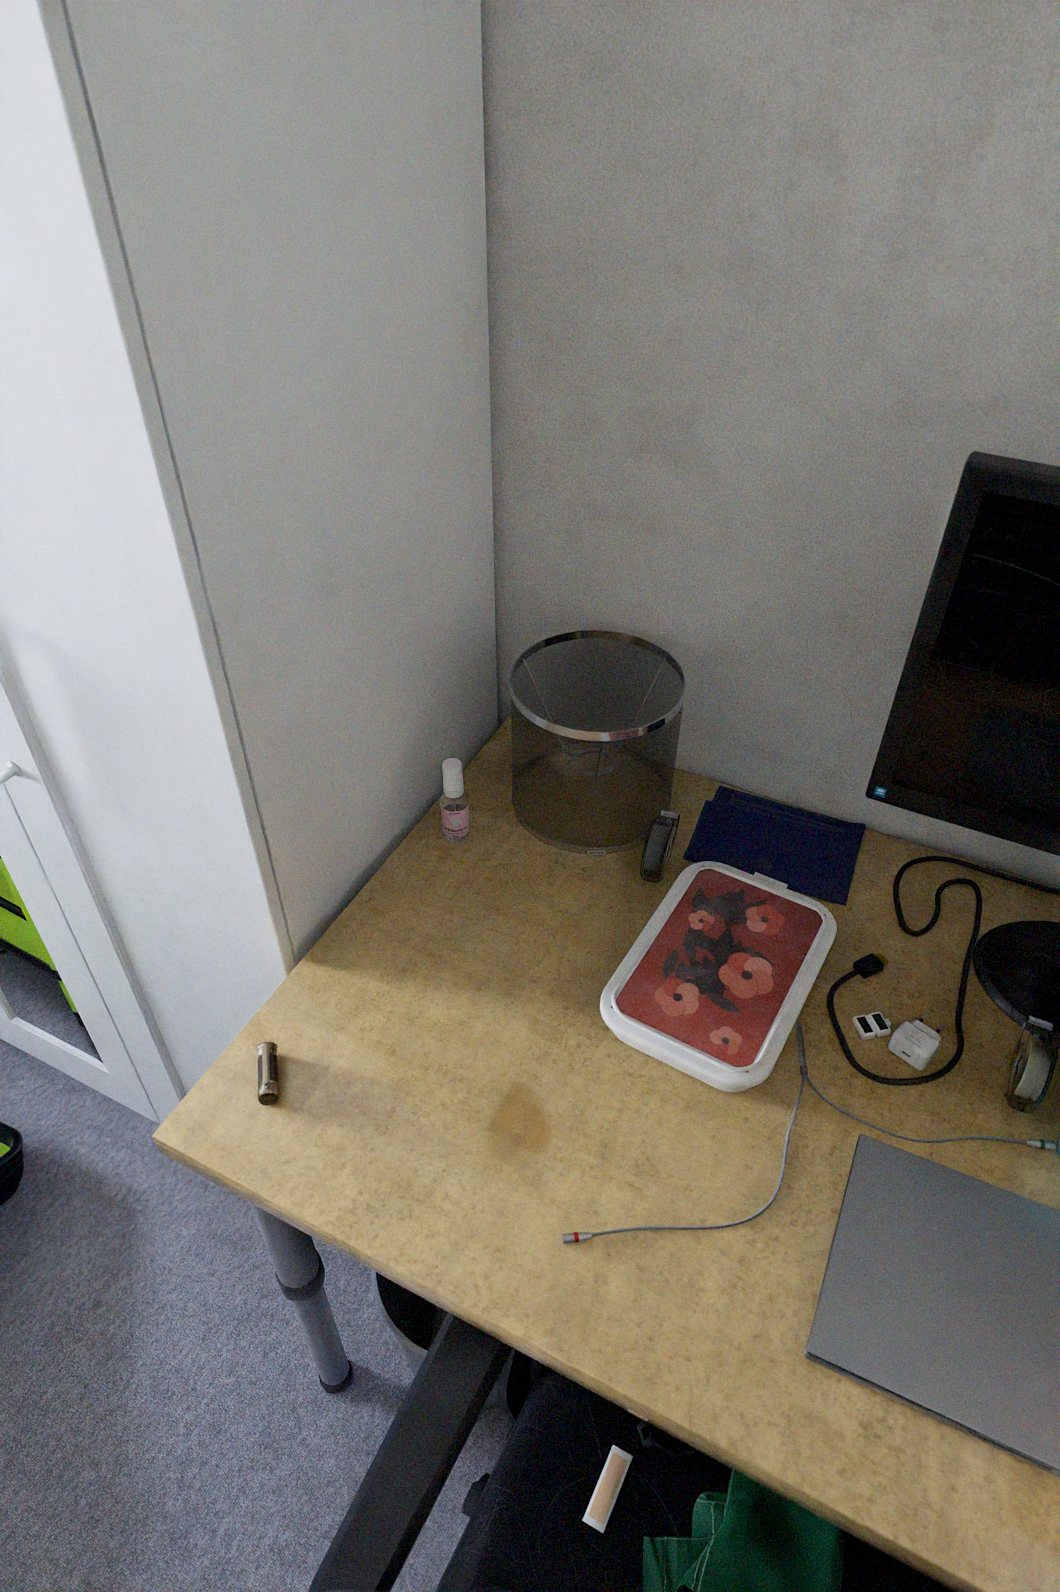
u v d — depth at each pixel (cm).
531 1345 83.5
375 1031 105.9
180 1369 149.0
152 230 68.0
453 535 119.0
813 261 94.3
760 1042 100.0
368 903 119.4
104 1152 174.6
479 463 119.4
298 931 114.5
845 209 90.6
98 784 110.3
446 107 92.9
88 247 65.6
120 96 62.9
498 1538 96.7
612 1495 98.9
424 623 119.1
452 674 130.1
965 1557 72.5
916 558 106.8
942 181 86.1
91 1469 139.5
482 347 111.8
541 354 112.3
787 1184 93.5
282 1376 148.3
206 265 73.1
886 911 118.6
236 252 75.3
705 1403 79.9
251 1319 154.2
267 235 77.6
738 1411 79.5
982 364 93.0
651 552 121.1
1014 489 81.4
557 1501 98.6
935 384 95.8
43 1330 153.0
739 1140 96.8
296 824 107.2
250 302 78.2
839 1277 85.5
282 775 102.0
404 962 112.8
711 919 112.0
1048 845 99.7
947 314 91.9
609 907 119.0
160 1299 156.4
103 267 66.0
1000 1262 86.5
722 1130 97.5
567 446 117.7
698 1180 93.7
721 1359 82.3
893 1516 74.3
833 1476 76.2
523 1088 100.9
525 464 121.8
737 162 92.3
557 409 115.5
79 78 60.4
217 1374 148.5
